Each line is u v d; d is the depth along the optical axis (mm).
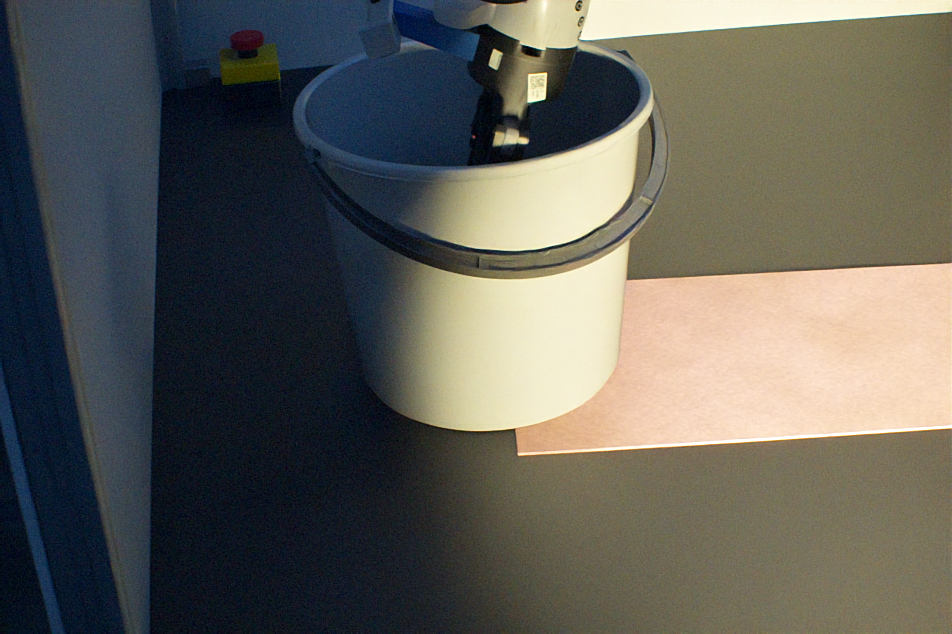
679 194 1645
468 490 1229
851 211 1599
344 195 1178
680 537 1169
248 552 1174
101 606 734
